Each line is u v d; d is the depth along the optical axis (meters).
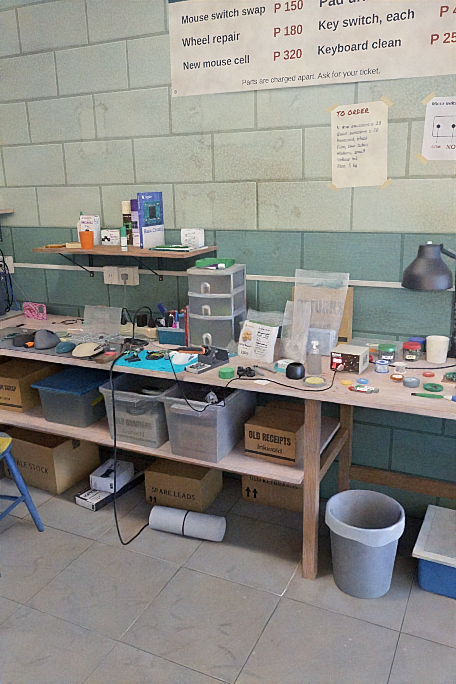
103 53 2.527
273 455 2.074
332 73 2.134
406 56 2.015
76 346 2.398
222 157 2.411
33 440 2.726
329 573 2.121
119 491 2.667
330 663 1.727
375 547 1.908
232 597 2.011
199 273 2.227
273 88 2.241
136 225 2.541
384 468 2.452
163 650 1.789
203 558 2.222
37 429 2.522
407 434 2.371
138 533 2.378
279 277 2.427
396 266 2.219
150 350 2.315
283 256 2.407
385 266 2.237
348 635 1.831
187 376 2.004
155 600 2.005
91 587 2.077
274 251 2.418
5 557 2.256
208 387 2.299
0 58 2.773
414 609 1.935
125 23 2.447
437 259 1.697
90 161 2.699
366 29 2.047
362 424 2.446
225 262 2.267
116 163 2.641
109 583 2.095
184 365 2.115
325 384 1.886
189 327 2.353
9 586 2.092
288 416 2.150
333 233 2.292
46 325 2.783
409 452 2.386
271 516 2.491
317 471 1.981
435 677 1.670
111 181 2.677
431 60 1.987
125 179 2.642
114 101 2.564
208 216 2.507
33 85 2.728
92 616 1.937
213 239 2.528
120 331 2.516
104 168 2.676
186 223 2.562
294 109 2.234
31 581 2.116
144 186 2.607
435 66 1.987
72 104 2.663
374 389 1.808
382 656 1.748
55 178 2.812
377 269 2.253
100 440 2.307
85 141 2.685
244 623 1.891
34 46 2.671
